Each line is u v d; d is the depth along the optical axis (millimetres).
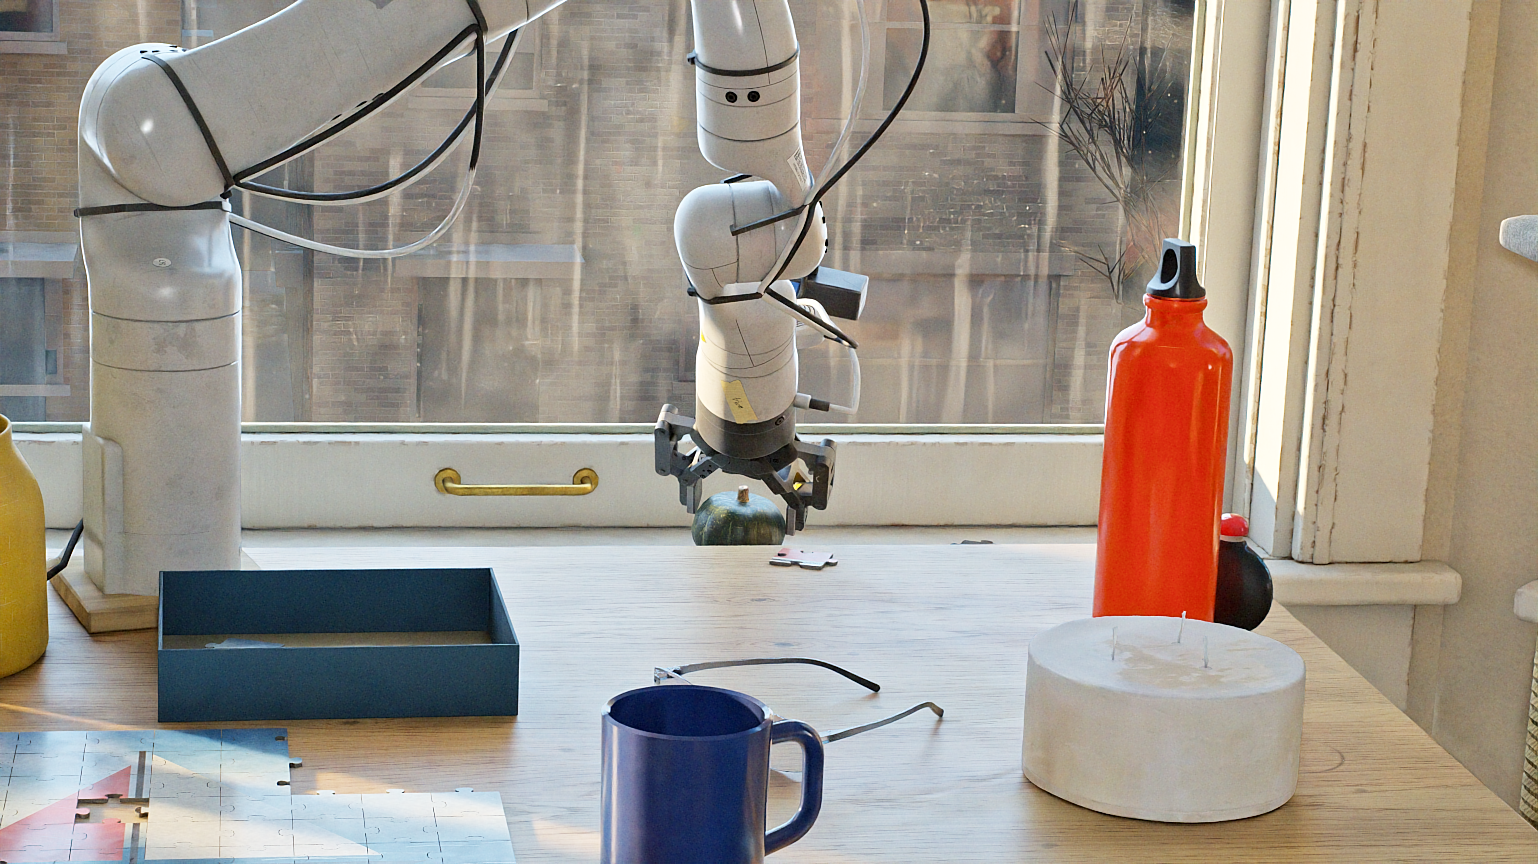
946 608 2004
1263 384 2519
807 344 2324
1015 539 2520
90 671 1804
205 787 1616
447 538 2452
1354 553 2488
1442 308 2452
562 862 1540
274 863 1516
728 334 2209
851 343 2233
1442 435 2499
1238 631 1734
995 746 1740
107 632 1879
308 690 1732
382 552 2079
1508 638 2505
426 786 1638
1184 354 1843
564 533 2481
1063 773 1649
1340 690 1868
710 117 2092
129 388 1878
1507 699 2514
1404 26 2393
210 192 1855
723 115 2083
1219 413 1861
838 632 1942
